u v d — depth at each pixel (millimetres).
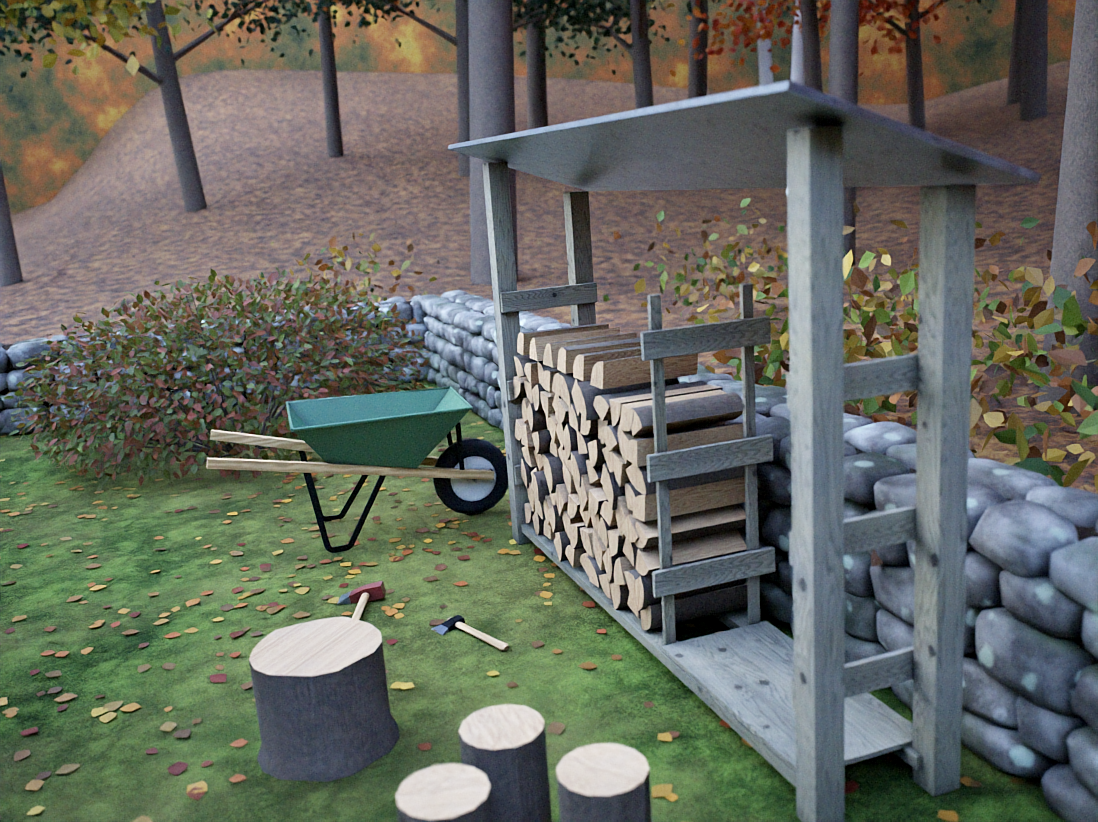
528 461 4608
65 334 6748
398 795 2265
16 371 7843
